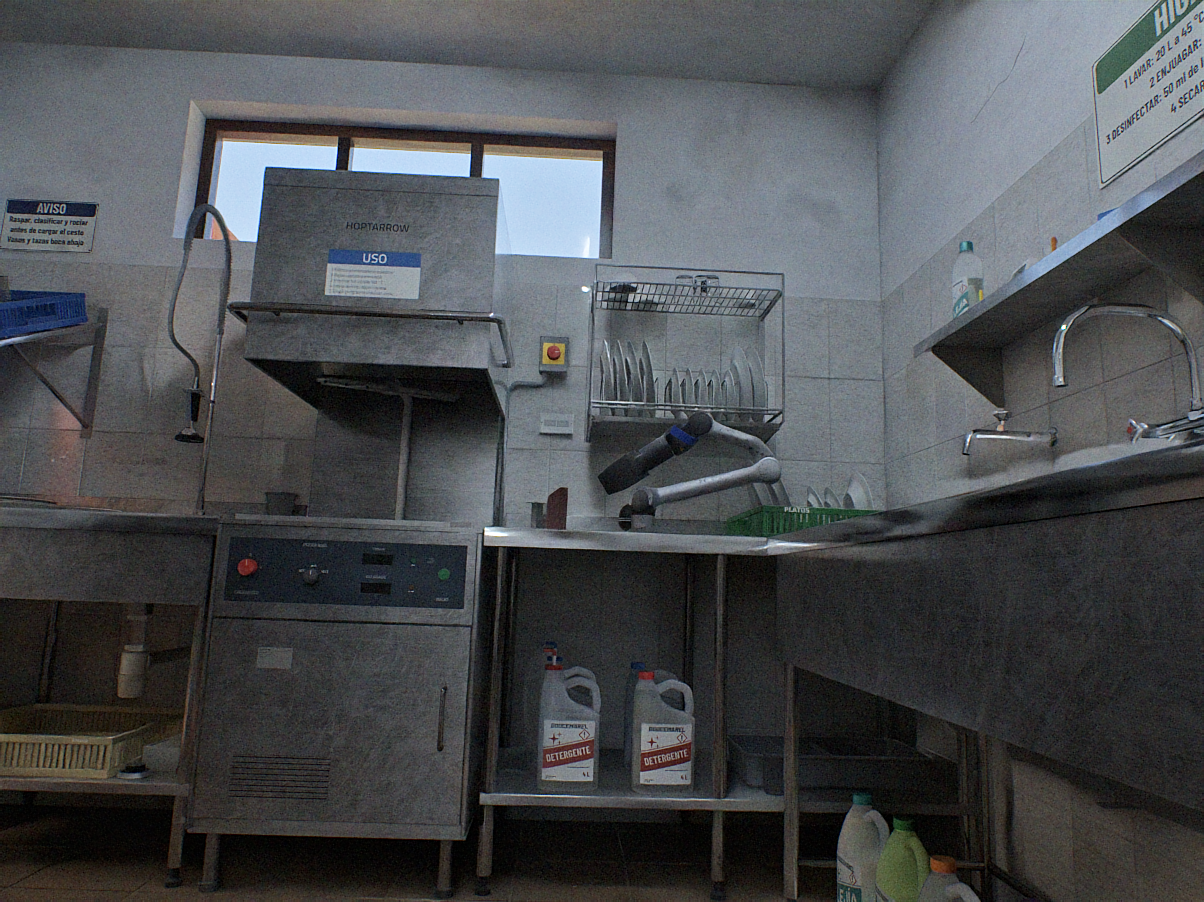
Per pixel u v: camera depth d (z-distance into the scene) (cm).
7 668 265.5
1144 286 160.7
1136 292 163.0
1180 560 70.1
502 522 278.8
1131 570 76.2
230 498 277.9
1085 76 183.0
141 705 265.5
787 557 196.0
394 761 198.6
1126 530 77.2
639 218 302.2
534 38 292.3
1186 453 68.9
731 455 288.4
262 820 196.4
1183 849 144.1
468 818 202.8
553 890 204.9
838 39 286.9
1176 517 70.8
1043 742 88.9
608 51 298.1
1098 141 176.2
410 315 211.7
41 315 267.7
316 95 304.5
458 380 278.2
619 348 266.4
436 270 220.8
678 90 311.7
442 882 198.1
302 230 220.9
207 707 198.6
